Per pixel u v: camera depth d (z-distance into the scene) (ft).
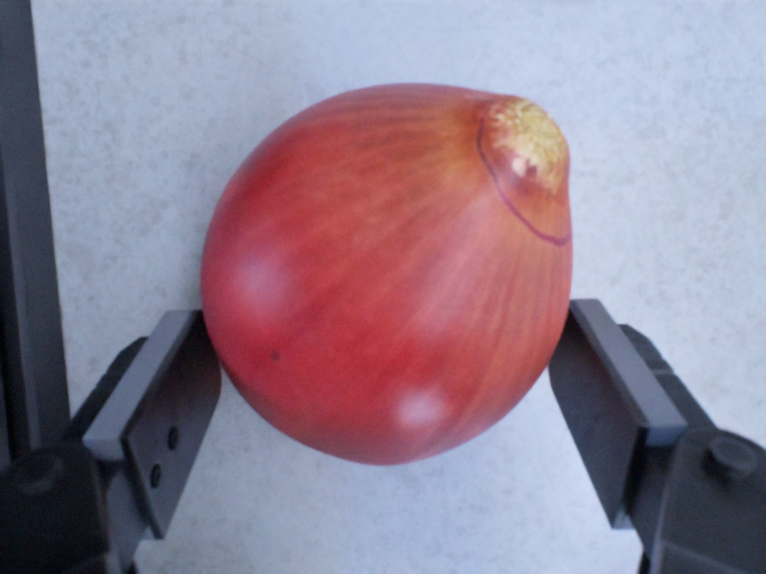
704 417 0.263
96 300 0.484
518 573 0.484
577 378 0.320
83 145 0.483
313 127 0.274
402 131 0.251
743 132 0.477
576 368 0.321
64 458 0.231
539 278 0.260
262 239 0.260
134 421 0.254
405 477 0.484
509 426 0.482
